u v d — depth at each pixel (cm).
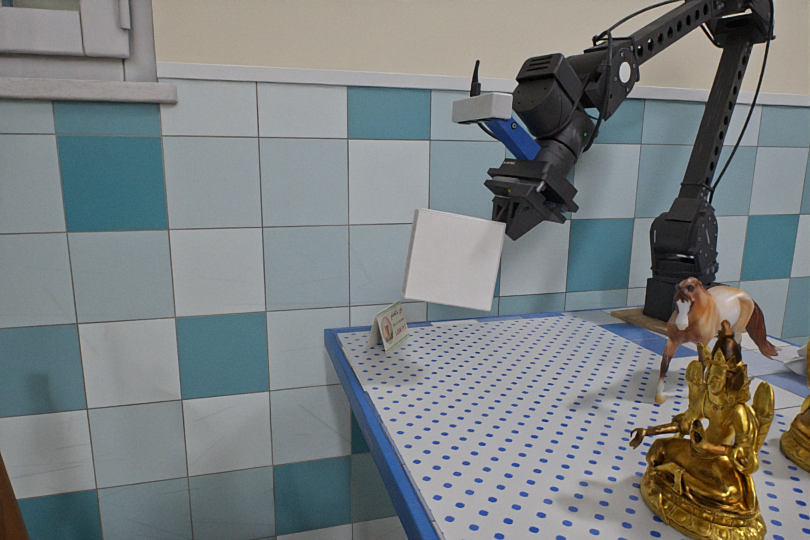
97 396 92.5
